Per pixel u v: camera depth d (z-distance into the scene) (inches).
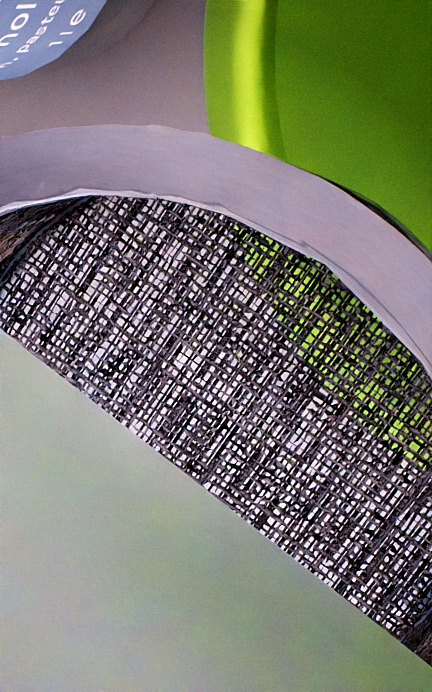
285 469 7.87
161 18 14.71
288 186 5.38
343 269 5.39
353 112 10.65
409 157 10.81
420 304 5.36
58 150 5.53
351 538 7.86
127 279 7.83
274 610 2.47
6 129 15.99
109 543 2.22
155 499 2.51
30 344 8.02
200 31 14.52
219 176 5.42
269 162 5.37
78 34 14.02
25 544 2.01
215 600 2.33
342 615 2.70
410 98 10.78
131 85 15.07
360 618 2.76
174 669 2.02
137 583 2.17
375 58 10.63
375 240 5.34
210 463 7.95
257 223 5.43
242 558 2.57
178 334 7.84
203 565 2.41
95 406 2.69
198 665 2.08
